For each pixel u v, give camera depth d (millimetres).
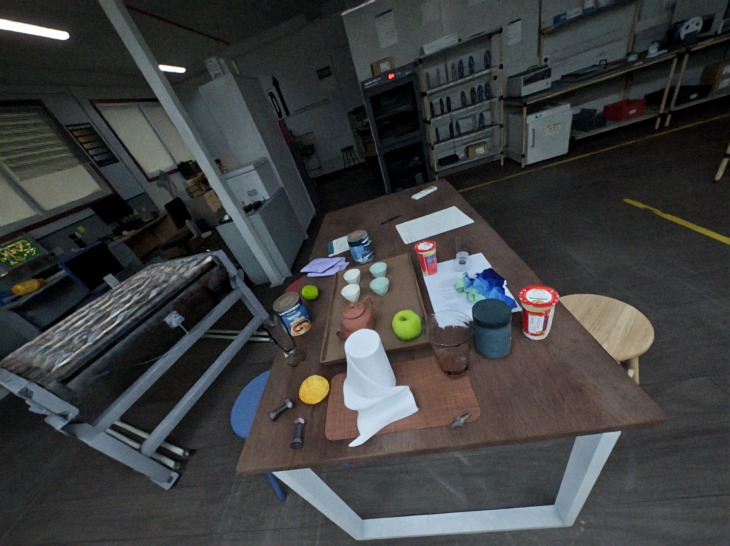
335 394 637
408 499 1030
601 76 2711
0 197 2960
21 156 3116
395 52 3161
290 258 2883
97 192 3929
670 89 3166
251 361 1941
